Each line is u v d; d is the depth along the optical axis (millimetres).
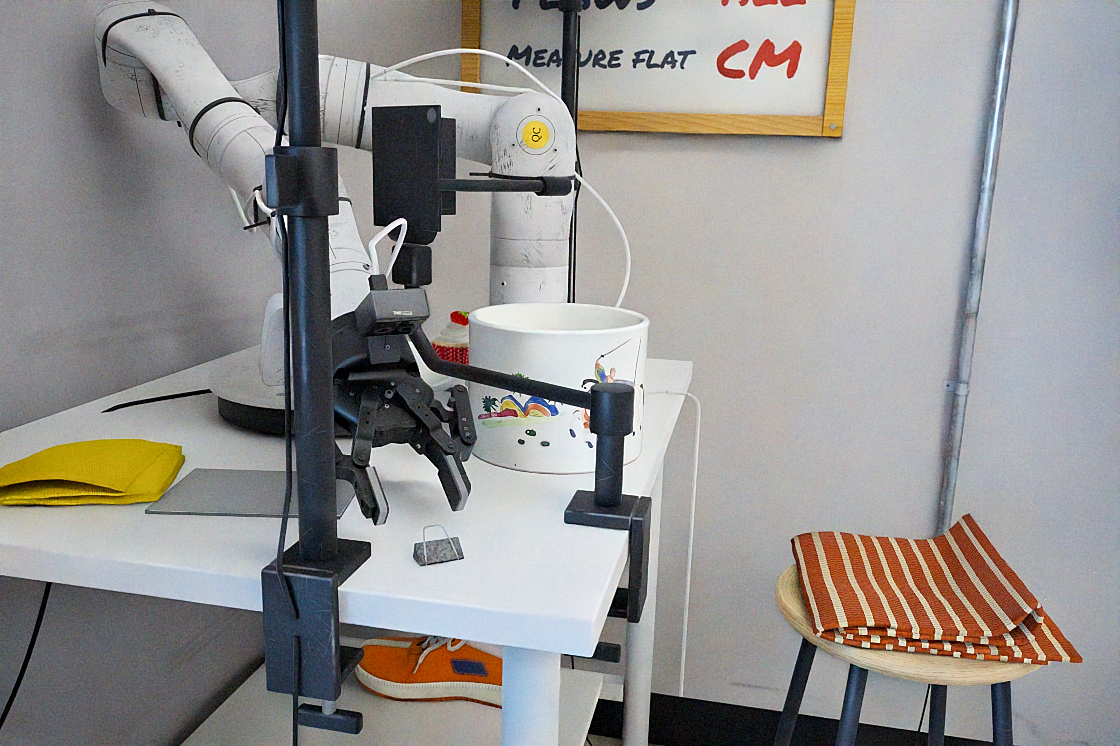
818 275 1389
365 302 658
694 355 1456
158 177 1151
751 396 1450
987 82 1284
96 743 1116
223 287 1309
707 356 1452
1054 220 1303
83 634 1079
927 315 1367
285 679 600
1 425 937
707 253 1418
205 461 828
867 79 1317
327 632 585
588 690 1332
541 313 948
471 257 1503
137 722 1191
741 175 1383
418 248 810
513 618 567
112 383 1096
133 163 1104
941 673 970
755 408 1453
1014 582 1023
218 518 698
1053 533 1394
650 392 1120
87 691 1093
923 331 1373
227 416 930
